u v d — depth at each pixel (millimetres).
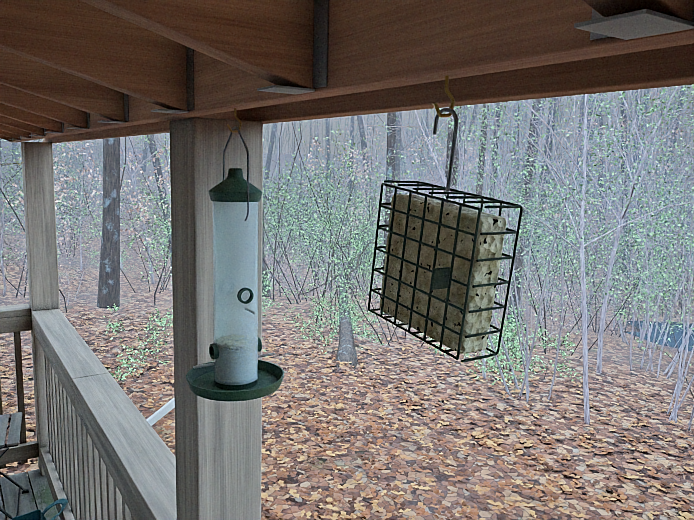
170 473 1661
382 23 559
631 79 547
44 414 3482
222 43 601
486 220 481
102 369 2465
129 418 2006
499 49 446
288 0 633
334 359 8072
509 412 6460
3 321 3362
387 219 10597
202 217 1125
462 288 498
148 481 1617
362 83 593
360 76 593
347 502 4395
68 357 2602
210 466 1205
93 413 2039
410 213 547
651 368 8905
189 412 1209
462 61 478
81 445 2533
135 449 1793
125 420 1990
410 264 551
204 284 1145
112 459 1848
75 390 2301
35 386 3487
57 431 3119
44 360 3442
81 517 2660
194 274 1136
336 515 4238
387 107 844
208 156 1115
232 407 1214
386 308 585
